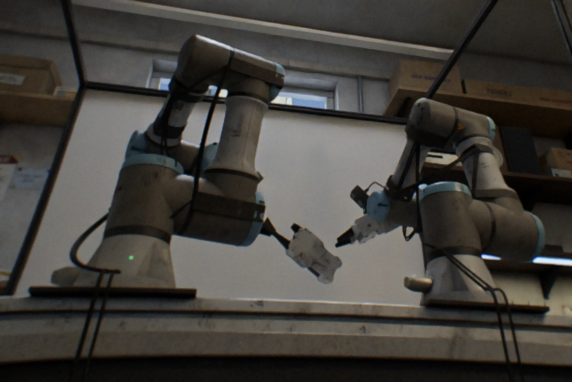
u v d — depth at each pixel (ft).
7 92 7.719
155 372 2.088
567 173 9.244
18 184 7.801
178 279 5.091
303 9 10.404
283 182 5.913
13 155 8.018
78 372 2.037
